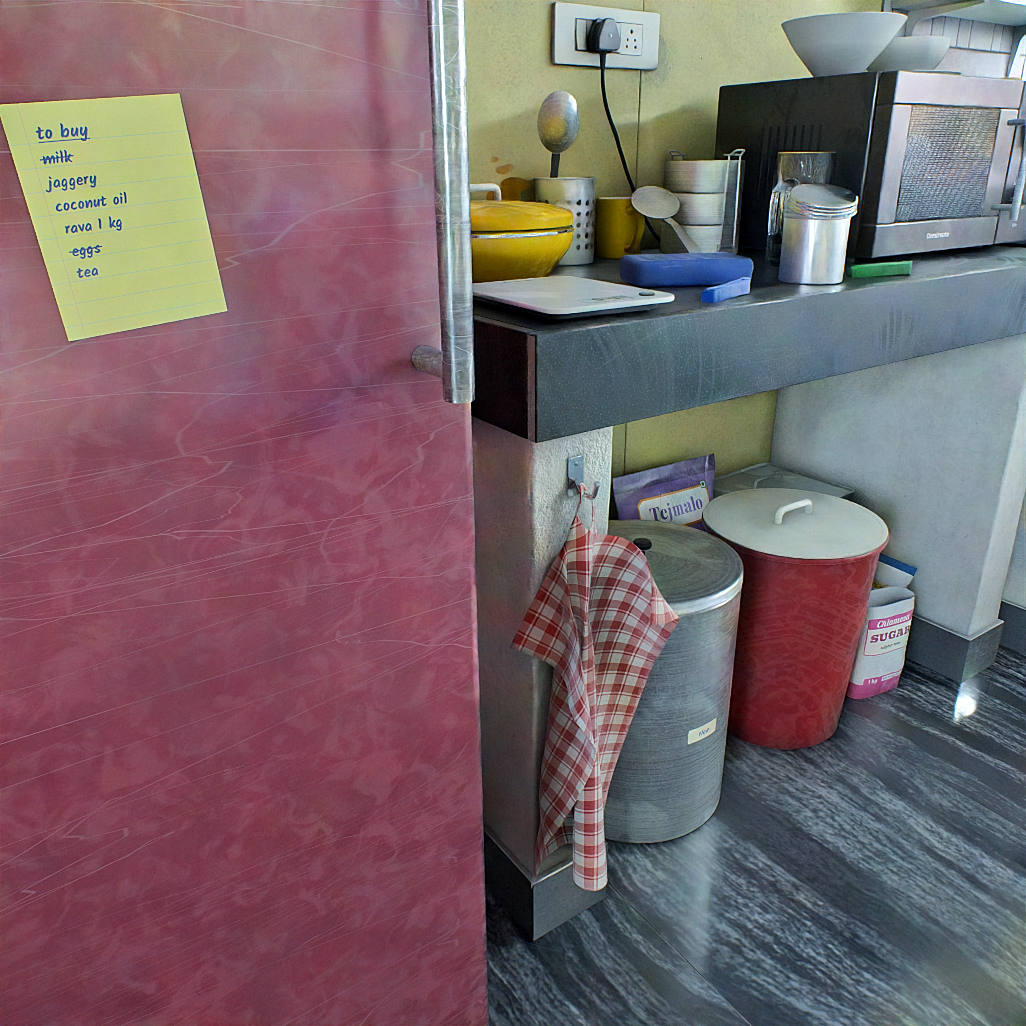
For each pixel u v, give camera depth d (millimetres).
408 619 672
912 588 1753
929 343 1218
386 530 635
